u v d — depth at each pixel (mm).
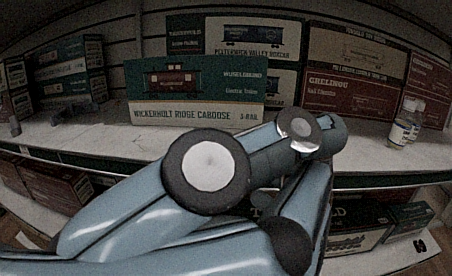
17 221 552
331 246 433
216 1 404
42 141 257
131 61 274
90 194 534
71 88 433
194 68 275
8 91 313
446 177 191
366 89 371
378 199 526
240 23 340
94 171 236
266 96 409
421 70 317
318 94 393
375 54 328
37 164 496
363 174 199
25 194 565
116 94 543
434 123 375
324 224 72
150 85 292
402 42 374
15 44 446
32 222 467
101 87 481
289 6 392
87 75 413
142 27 443
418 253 381
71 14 413
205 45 367
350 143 277
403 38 368
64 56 387
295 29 334
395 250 428
